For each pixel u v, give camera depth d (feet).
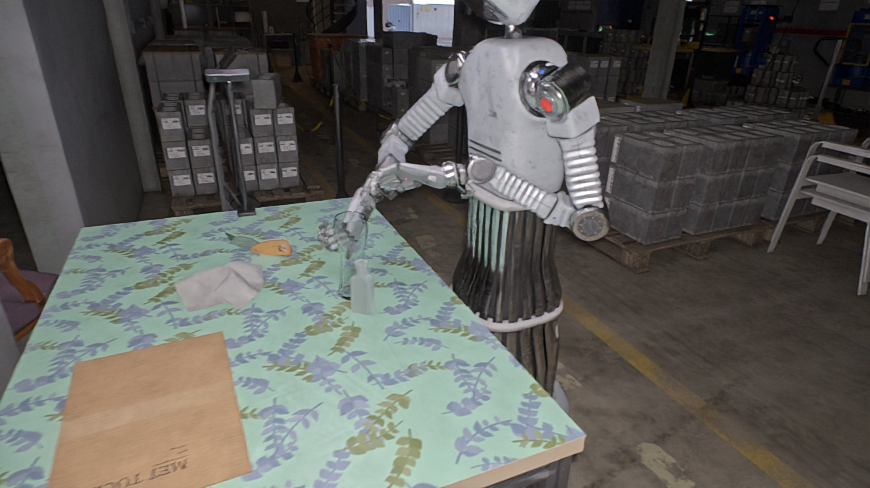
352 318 3.755
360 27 67.211
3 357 4.044
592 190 3.815
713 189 9.890
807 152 10.665
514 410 2.927
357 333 3.582
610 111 12.405
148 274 4.282
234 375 3.139
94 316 3.688
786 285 9.408
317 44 29.162
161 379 3.071
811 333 7.975
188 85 13.516
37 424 2.734
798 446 5.840
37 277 6.026
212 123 9.251
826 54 28.456
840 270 10.042
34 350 3.311
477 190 4.348
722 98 28.943
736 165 9.896
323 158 16.542
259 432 2.724
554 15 48.693
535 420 2.859
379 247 4.892
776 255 10.607
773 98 22.062
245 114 12.625
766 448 5.800
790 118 12.756
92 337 3.456
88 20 9.456
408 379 3.149
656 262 10.148
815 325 8.189
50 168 6.576
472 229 4.580
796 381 6.897
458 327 3.684
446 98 4.602
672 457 5.644
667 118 11.828
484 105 4.012
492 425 2.816
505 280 4.384
